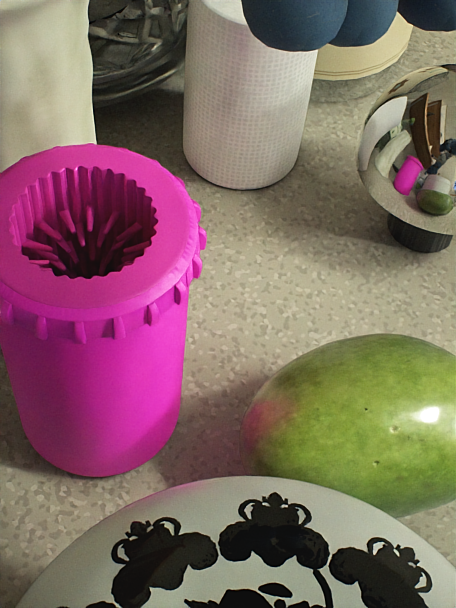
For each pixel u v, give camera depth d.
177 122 0.361
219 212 0.337
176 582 0.157
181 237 0.213
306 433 0.241
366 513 0.172
